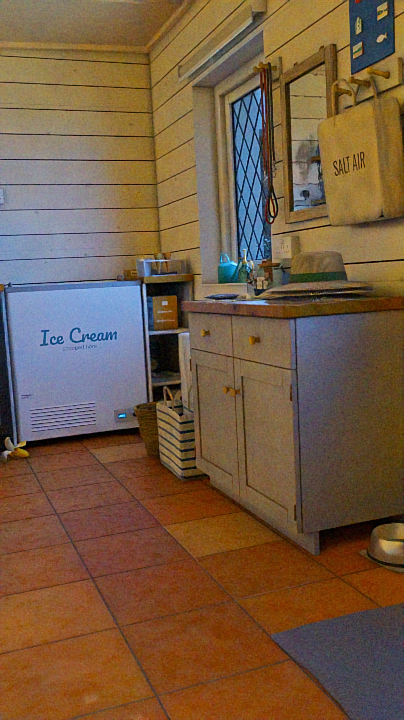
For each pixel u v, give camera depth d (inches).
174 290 170.84
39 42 164.12
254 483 96.56
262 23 117.35
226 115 150.01
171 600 76.52
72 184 171.62
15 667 64.60
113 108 173.10
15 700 59.40
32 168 167.66
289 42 109.61
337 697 56.95
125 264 178.12
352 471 87.17
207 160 152.73
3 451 150.77
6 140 164.92
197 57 139.22
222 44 127.02
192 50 148.32
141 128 176.11
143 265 157.96
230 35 123.50
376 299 85.49
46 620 73.43
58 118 168.64
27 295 147.61
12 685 61.68
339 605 73.31
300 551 88.13
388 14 85.73
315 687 58.98
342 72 96.86
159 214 179.04
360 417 86.79
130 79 173.90
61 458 142.28
